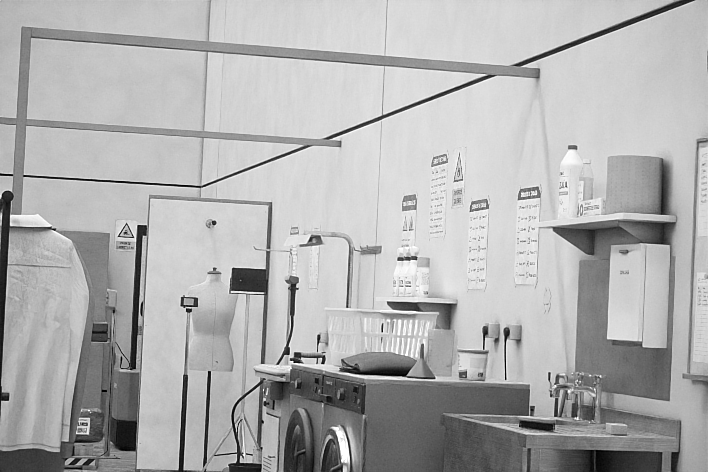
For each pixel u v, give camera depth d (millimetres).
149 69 16850
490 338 7983
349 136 10941
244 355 12049
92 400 16188
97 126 10792
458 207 8584
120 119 16770
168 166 16864
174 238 13120
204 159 16812
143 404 13027
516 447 5902
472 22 8527
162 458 13048
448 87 8868
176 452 13073
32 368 5637
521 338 7567
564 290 7087
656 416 6111
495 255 7979
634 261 6111
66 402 5661
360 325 7705
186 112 16921
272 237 13232
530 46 7664
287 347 11200
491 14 8237
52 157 16607
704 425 5746
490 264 8043
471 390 6976
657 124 6261
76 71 16686
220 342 12578
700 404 5785
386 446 6888
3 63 16527
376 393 6885
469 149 8459
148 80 16844
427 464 6924
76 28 16698
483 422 6283
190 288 12614
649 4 6392
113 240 16718
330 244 11294
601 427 6366
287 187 12776
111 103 16754
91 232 16234
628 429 6289
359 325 7707
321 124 11761
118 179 16747
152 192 16820
